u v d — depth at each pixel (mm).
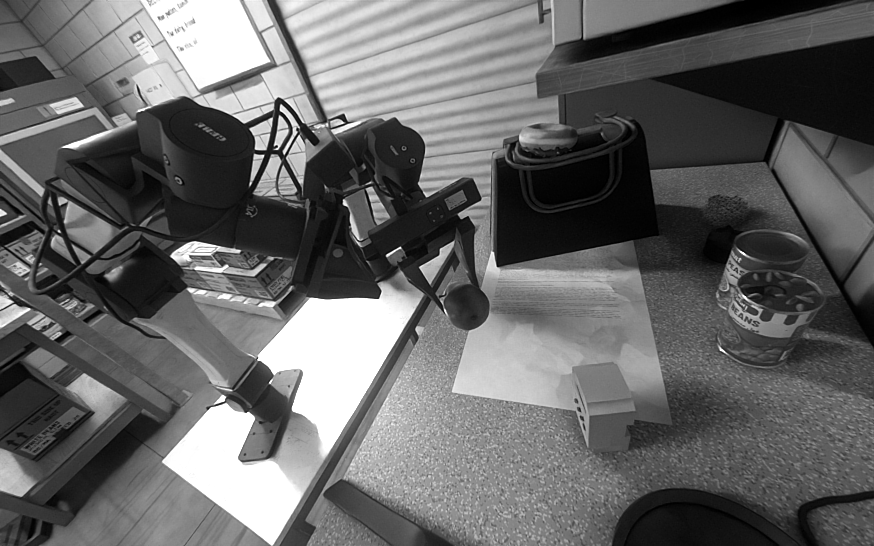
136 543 1414
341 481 458
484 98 1827
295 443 625
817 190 574
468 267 436
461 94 1866
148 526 1457
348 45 1951
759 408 395
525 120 1817
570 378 489
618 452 401
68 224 349
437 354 594
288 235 309
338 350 784
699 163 819
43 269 2969
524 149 566
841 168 517
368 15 1796
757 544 303
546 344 546
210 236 288
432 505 414
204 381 2094
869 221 454
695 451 381
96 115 3038
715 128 760
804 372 411
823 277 500
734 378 428
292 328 900
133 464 1745
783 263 416
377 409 1585
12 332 1398
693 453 380
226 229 287
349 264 350
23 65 2786
